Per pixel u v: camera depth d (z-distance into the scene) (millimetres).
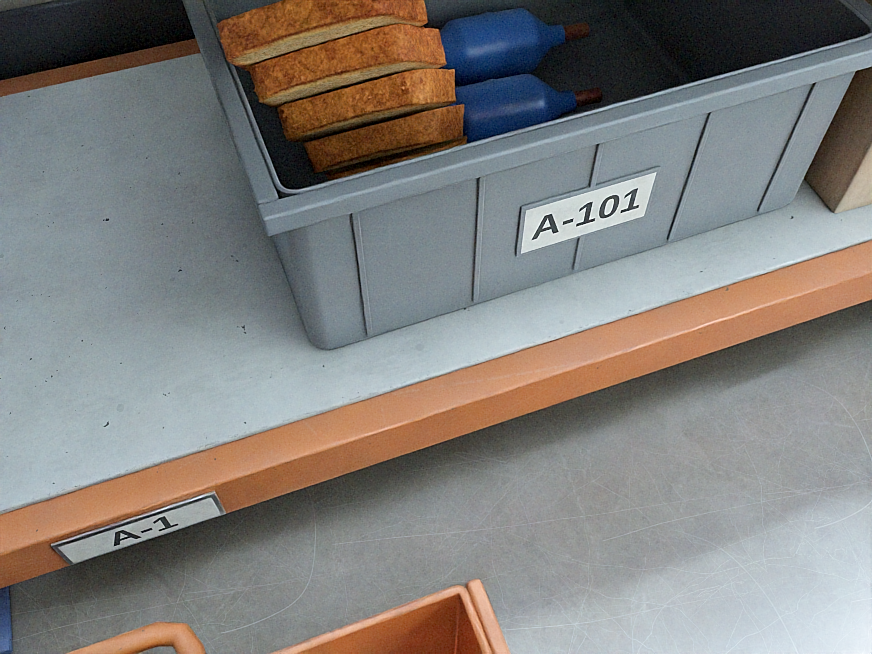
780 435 642
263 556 588
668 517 603
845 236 603
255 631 558
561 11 749
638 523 601
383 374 536
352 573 581
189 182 640
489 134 611
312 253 464
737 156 543
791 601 567
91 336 555
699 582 575
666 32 709
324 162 545
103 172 647
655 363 577
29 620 563
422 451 636
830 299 597
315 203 420
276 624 561
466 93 607
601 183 510
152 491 491
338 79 483
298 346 549
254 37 457
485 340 551
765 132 534
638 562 584
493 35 658
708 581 576
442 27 715
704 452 634
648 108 460
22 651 551
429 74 506
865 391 665
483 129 607
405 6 461
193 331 557
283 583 577
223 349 548
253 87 691
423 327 558
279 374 536
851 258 593
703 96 466
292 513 607
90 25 737
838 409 655
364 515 606
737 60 631
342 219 451
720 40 644
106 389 531
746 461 629
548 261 556
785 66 481
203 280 583
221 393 528
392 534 597
